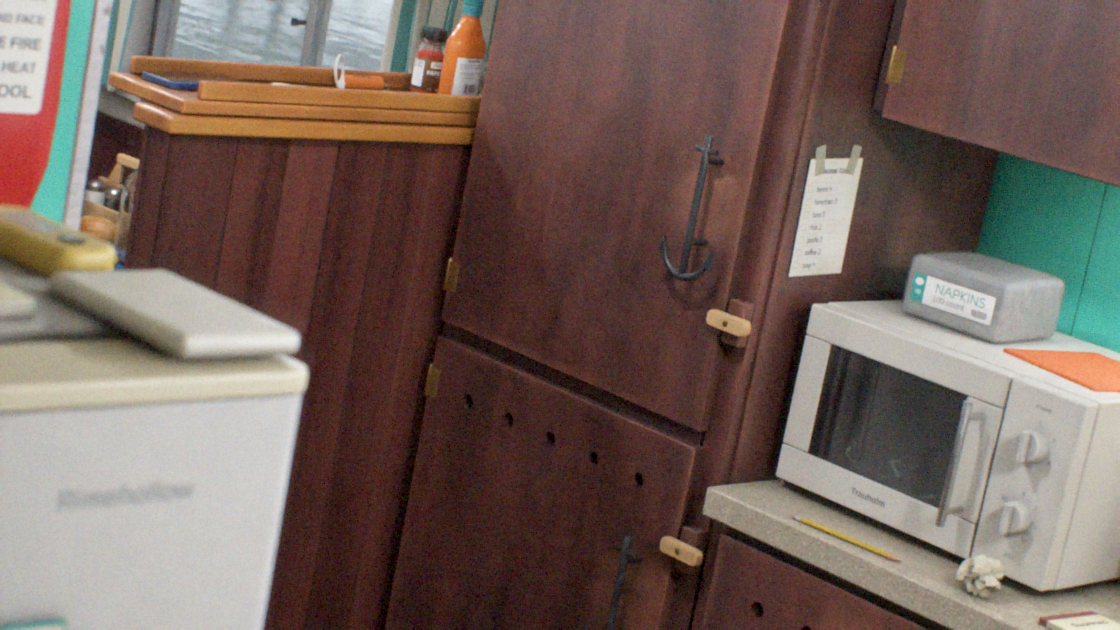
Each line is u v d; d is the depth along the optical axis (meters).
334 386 3.502
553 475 3.418
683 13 3.226
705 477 3.243
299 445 3.487
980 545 3.028
